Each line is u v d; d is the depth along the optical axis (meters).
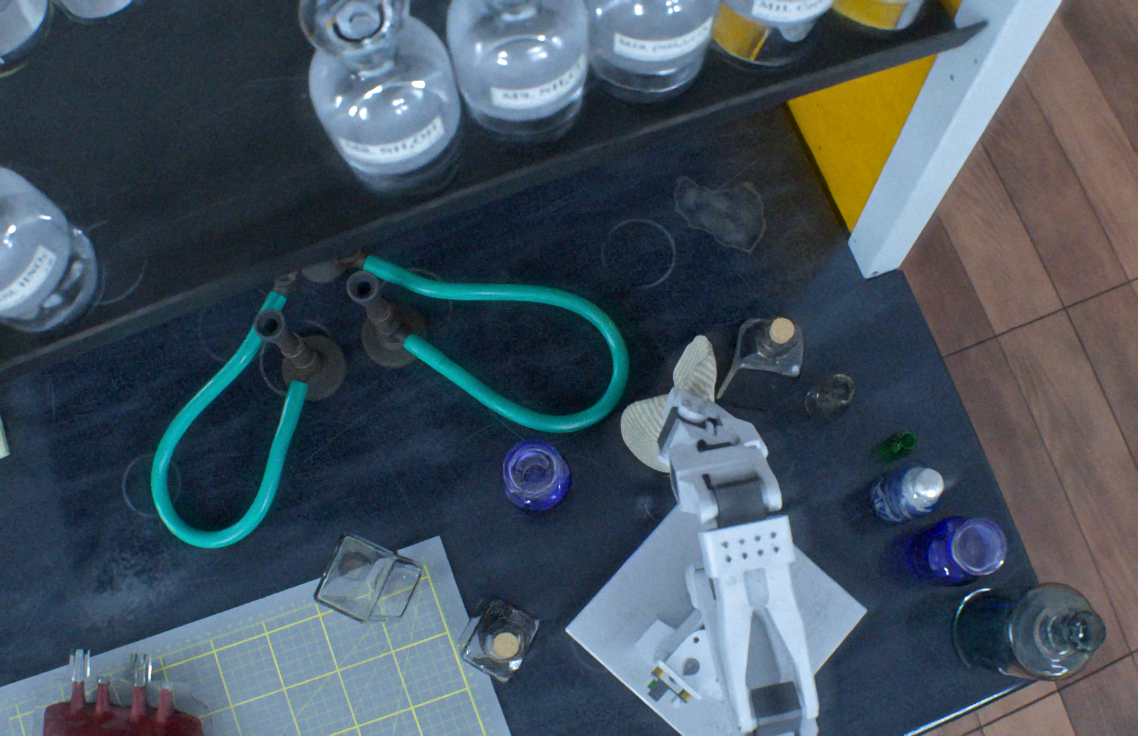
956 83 0.646
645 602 0.846
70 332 0.573
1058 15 1.920
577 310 0.903
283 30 0.620
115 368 0.921
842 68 0.572
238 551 0.878
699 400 0.730
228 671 0.849
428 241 0.948
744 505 0.632
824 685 0.844
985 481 0.885
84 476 0.896
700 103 0.603
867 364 0.913
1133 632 1.620
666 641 0.824
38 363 0.555
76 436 0.906
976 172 1.833
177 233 0.587
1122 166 1.835
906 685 0.842
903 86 0.736
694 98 0.604
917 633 0.853
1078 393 1.726
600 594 0.849
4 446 0.895
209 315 0.933
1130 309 1.764
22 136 0.606
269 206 0.590
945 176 0.761
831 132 0.904
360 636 0.856
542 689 0.847
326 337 0.915
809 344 0.918
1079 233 1.801
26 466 0.899
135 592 0.870
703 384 0.780
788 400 0.906
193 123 0.605
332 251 0.569
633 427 0.848
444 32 0.617
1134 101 1.870
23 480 0.896
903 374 0.910
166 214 0.590
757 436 0.715
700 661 0.763
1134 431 1.707
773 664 0.685
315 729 0.837
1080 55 1.895
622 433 0.875
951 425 0.898
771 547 0.624
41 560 0.877
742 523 0.630
